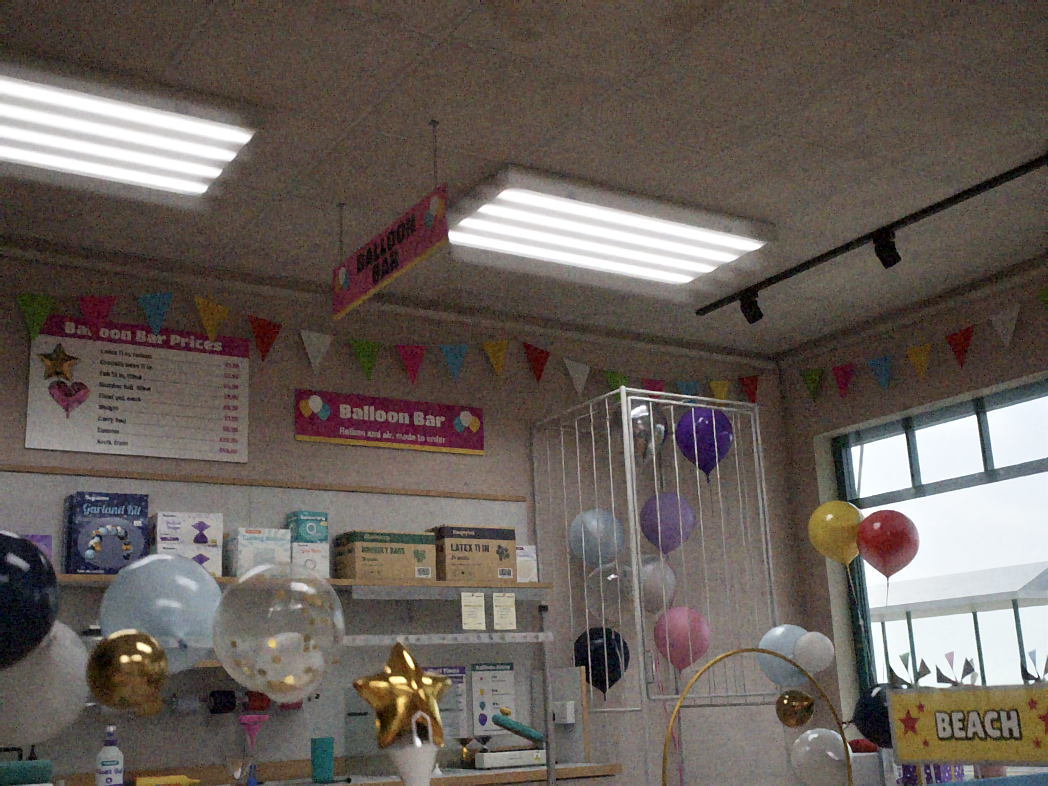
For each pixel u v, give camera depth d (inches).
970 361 219.77
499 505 215.30
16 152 148.91
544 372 227.99
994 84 149.14
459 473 213.03
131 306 188.70
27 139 145.76
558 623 216.64
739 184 174.80
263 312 200.33
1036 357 208.41
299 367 201.46
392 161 162.57
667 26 133.05
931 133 161.50
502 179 165.14
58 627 72.69
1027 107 155.46
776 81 146.01
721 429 210.92
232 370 194.64
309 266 199.08
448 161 163.32
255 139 148.01
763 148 163.67
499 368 219.72
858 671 241.51
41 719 70.33
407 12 128.17
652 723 222.37
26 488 173.78
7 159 150.63
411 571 194.30
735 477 247.42
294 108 147.28
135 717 174.37
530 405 224.52
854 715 141.50
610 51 137.62
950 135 162.34
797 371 256.46
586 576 222.22
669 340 246.61
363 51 135.32
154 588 75.10
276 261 196.26
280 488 194.21
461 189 172.27
